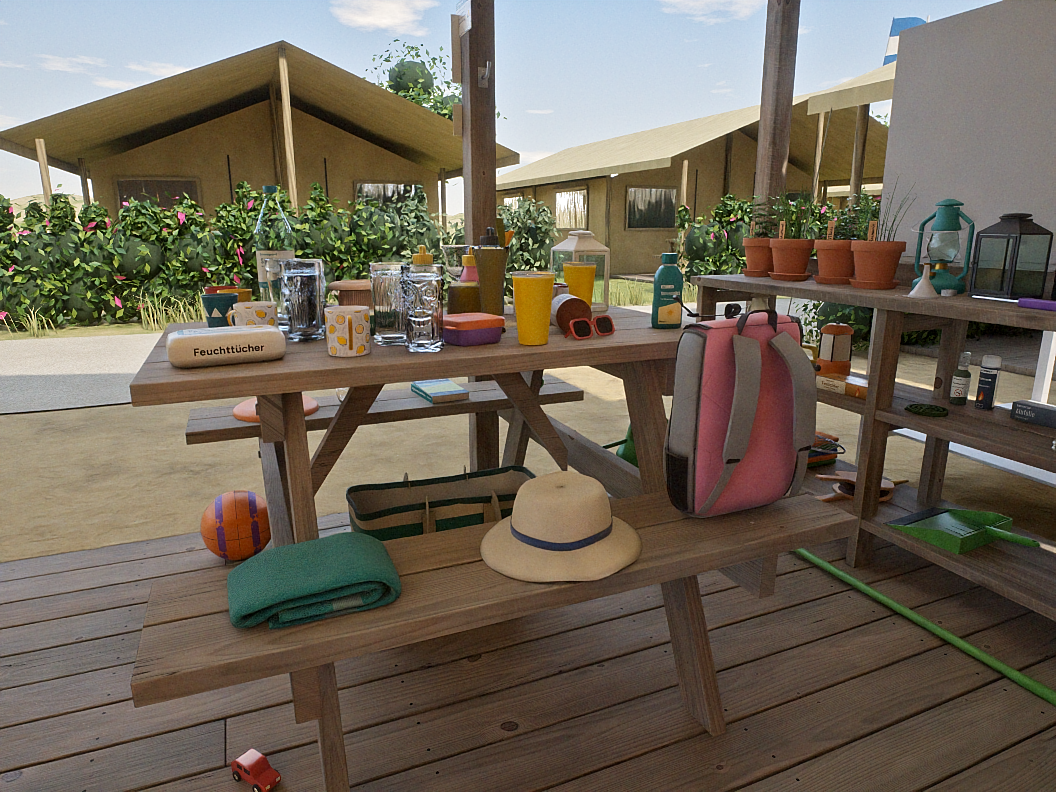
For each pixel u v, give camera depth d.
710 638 1.637
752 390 1.118
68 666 1.524
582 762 1.255
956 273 1.948
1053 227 1.876
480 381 2.388
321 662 0.886
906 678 1.484
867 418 1.874
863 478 1.906
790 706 1.401
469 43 2.117
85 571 1.950
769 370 1.186
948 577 1.914
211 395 1.057
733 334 1.155
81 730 1.328
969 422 1.726
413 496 1.711
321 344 1.349
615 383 4.323
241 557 1.970
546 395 2.182
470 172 2.216
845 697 1.426
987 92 2.013
